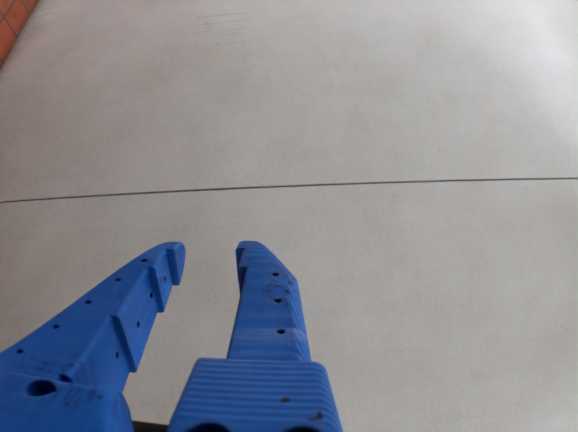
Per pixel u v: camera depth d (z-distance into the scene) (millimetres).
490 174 1005
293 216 988
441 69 1173
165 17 1368
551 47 1212
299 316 83
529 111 1090
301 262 937
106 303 85
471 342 829
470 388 786
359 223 969
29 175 1102
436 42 1227
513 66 1172
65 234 1006
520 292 866
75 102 1215
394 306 878
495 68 1169
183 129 1126
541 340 813
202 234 982
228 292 916
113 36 1349
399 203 985
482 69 1168
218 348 862
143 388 829
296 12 1323
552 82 1139
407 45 1224
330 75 1180
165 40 1307
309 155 1061
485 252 916
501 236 930
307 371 54
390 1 1331
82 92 1232
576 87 1128
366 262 926
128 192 1048
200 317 894
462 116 1090
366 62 1197
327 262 933
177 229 992
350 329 863
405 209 977
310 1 1348
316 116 1115
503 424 743
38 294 936
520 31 1249
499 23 1268
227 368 54
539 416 740
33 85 1280
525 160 1018
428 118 1092
